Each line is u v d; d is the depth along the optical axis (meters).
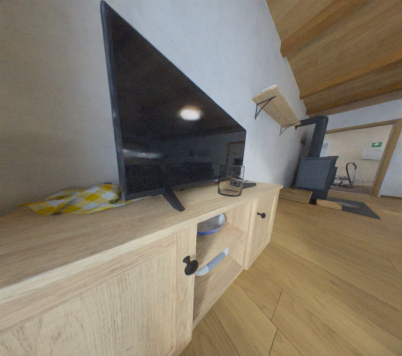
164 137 0.252
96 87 0.351
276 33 1.019
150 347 0.219
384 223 1.082
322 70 1.415
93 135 0.365
